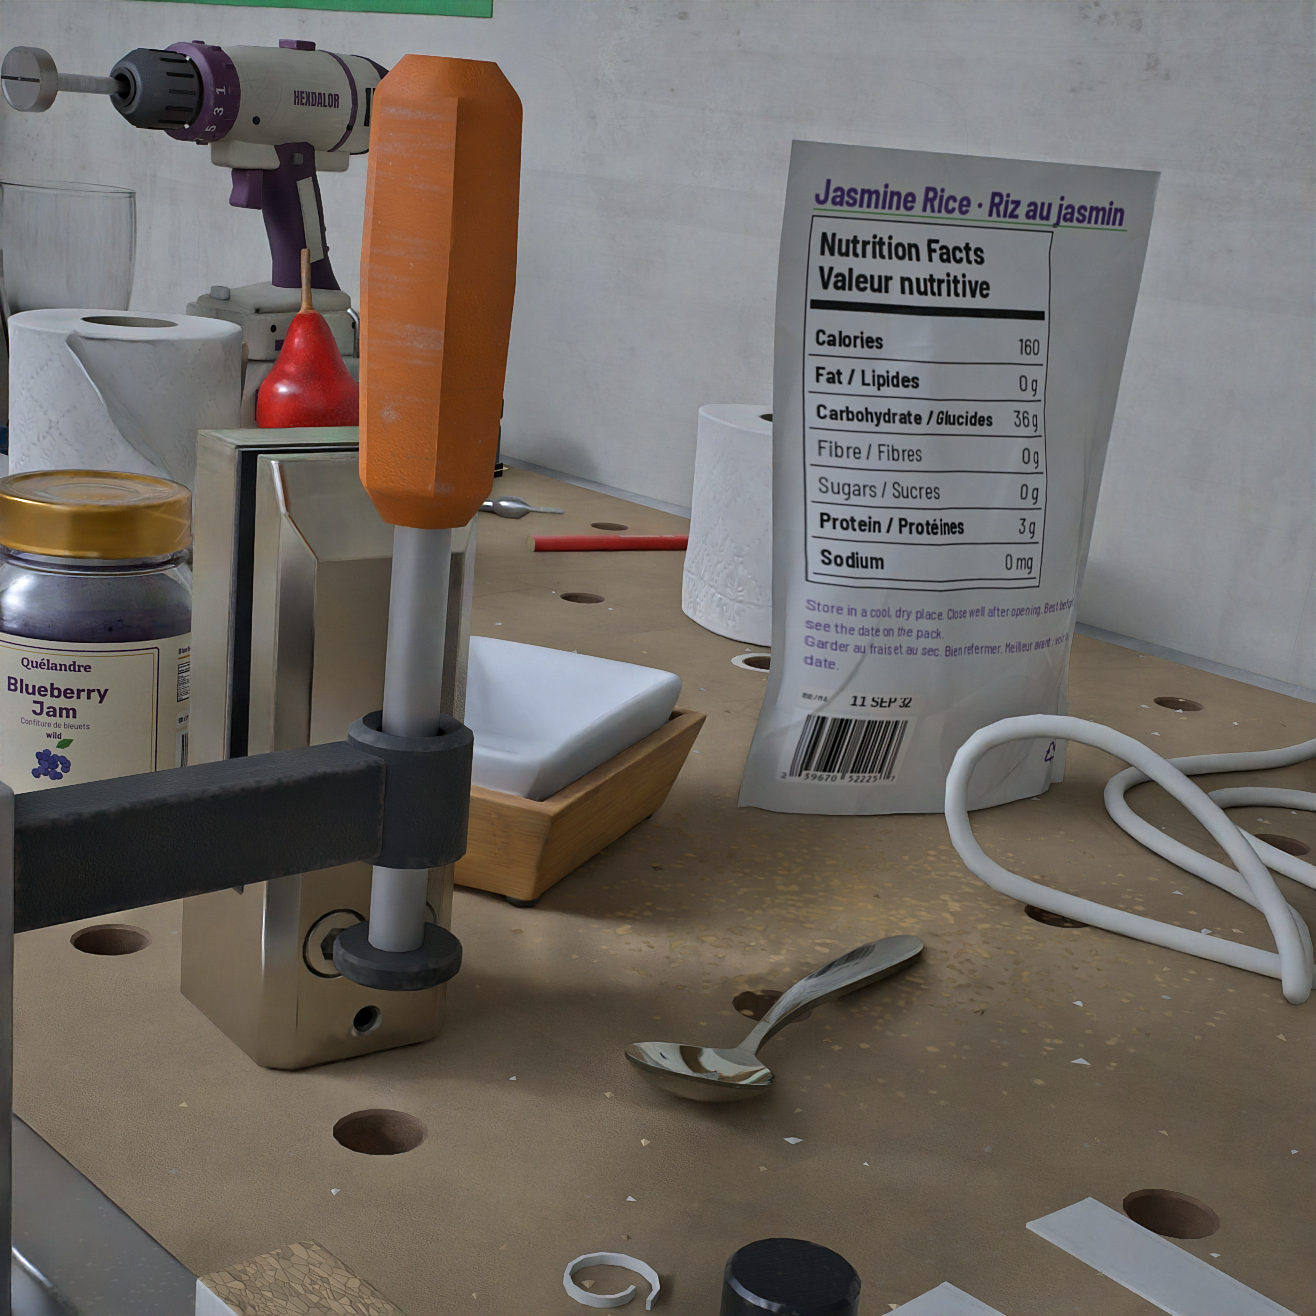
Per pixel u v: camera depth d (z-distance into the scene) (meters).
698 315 1.228
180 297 1.673
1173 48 0.970
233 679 0.486
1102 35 0.998
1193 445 0.986
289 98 1.255
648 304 1.260
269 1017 0.489
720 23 1.188
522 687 0.698
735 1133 0.483
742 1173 0.465
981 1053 0.537
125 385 0.904
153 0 1.649
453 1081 0.496
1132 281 0.727
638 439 1.280
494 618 0.939
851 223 0.667
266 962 0.485
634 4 1.239
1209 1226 0.467
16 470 0.925
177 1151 0.452
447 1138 0.468
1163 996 0.583
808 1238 0.440
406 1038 0.510
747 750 0.777
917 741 0.706
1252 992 0.593
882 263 0.675
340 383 1.194
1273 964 0.602
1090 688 0.912
